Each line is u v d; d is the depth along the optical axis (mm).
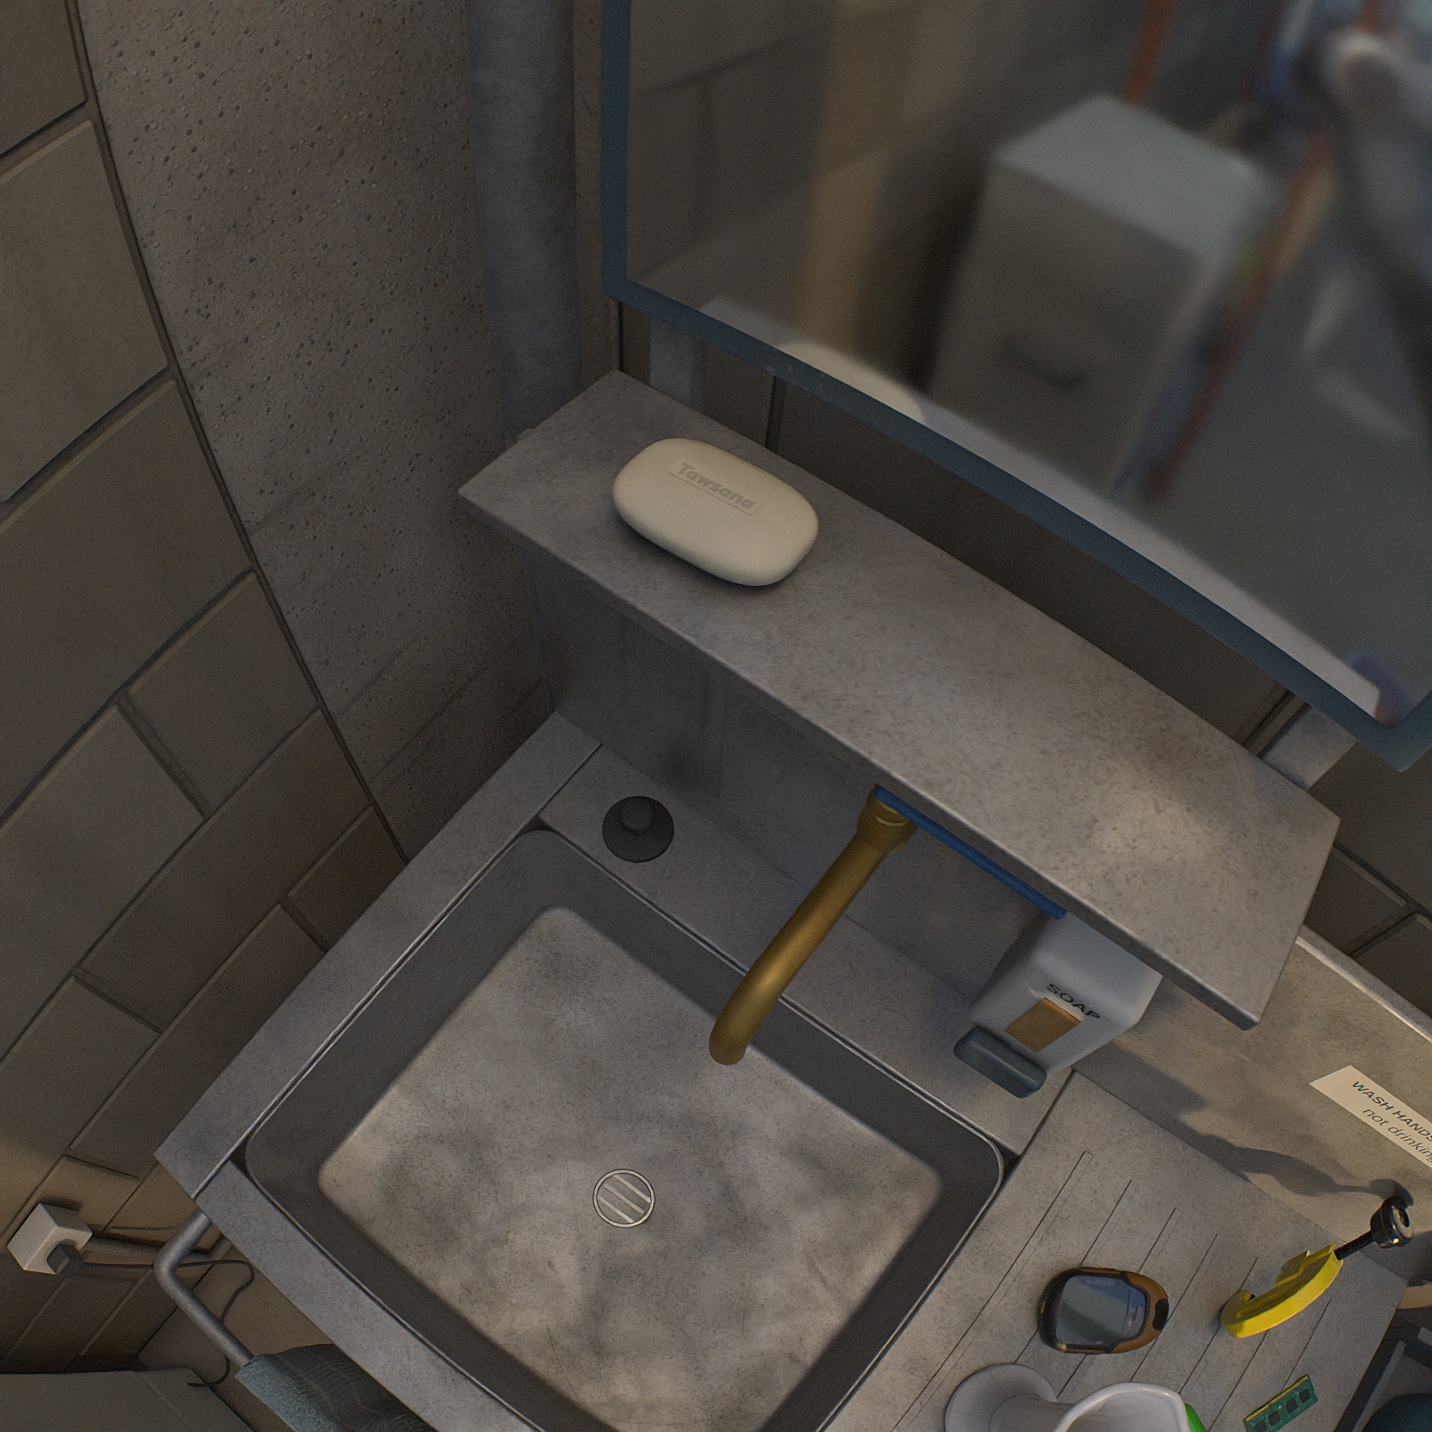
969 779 358
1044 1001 499
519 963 866
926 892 638
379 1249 721
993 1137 667
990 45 224
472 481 411
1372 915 661
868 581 399
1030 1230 632
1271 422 261
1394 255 196
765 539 375
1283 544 288
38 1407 659
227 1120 620
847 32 246
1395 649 282
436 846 745
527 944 876
